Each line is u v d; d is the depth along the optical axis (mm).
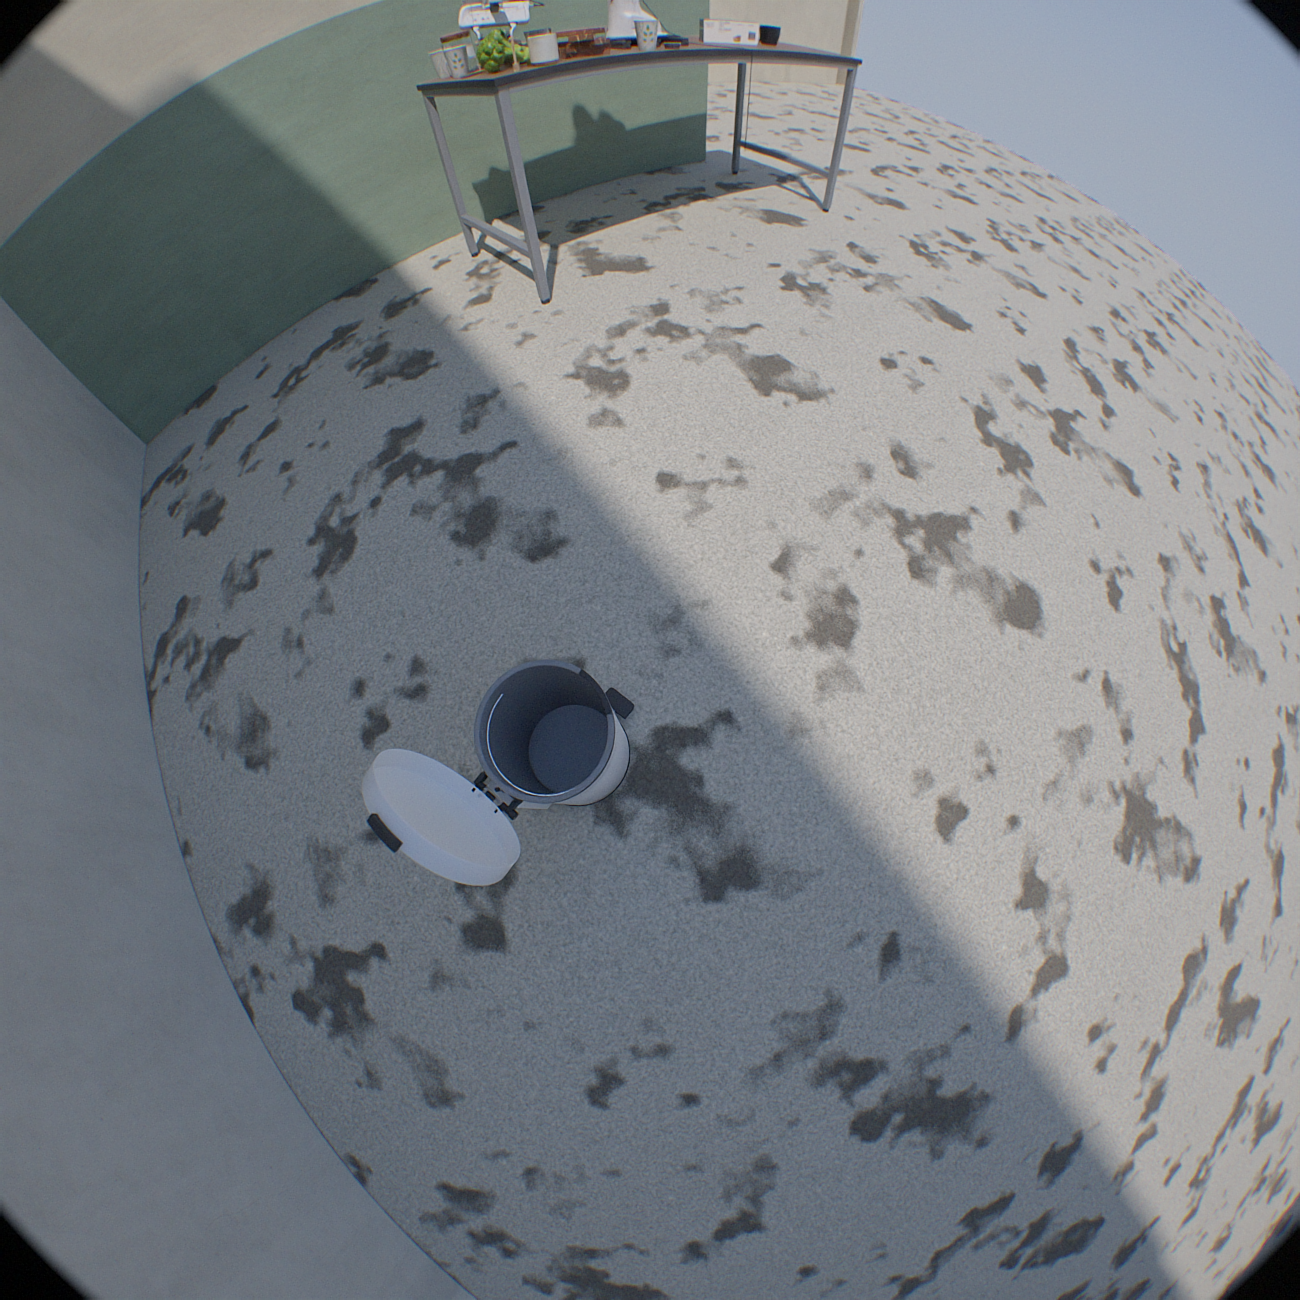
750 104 2799
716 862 876
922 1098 662
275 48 560
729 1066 728
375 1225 491
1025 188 2375
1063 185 2706
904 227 1752
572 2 941
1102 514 1136
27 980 253
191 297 1148
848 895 840
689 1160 646
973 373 1334
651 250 1594
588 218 1739
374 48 785
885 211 1820
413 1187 591
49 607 695
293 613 1084
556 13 970
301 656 1042
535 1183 620
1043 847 837
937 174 2202
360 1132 639
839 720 961
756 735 958
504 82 717
